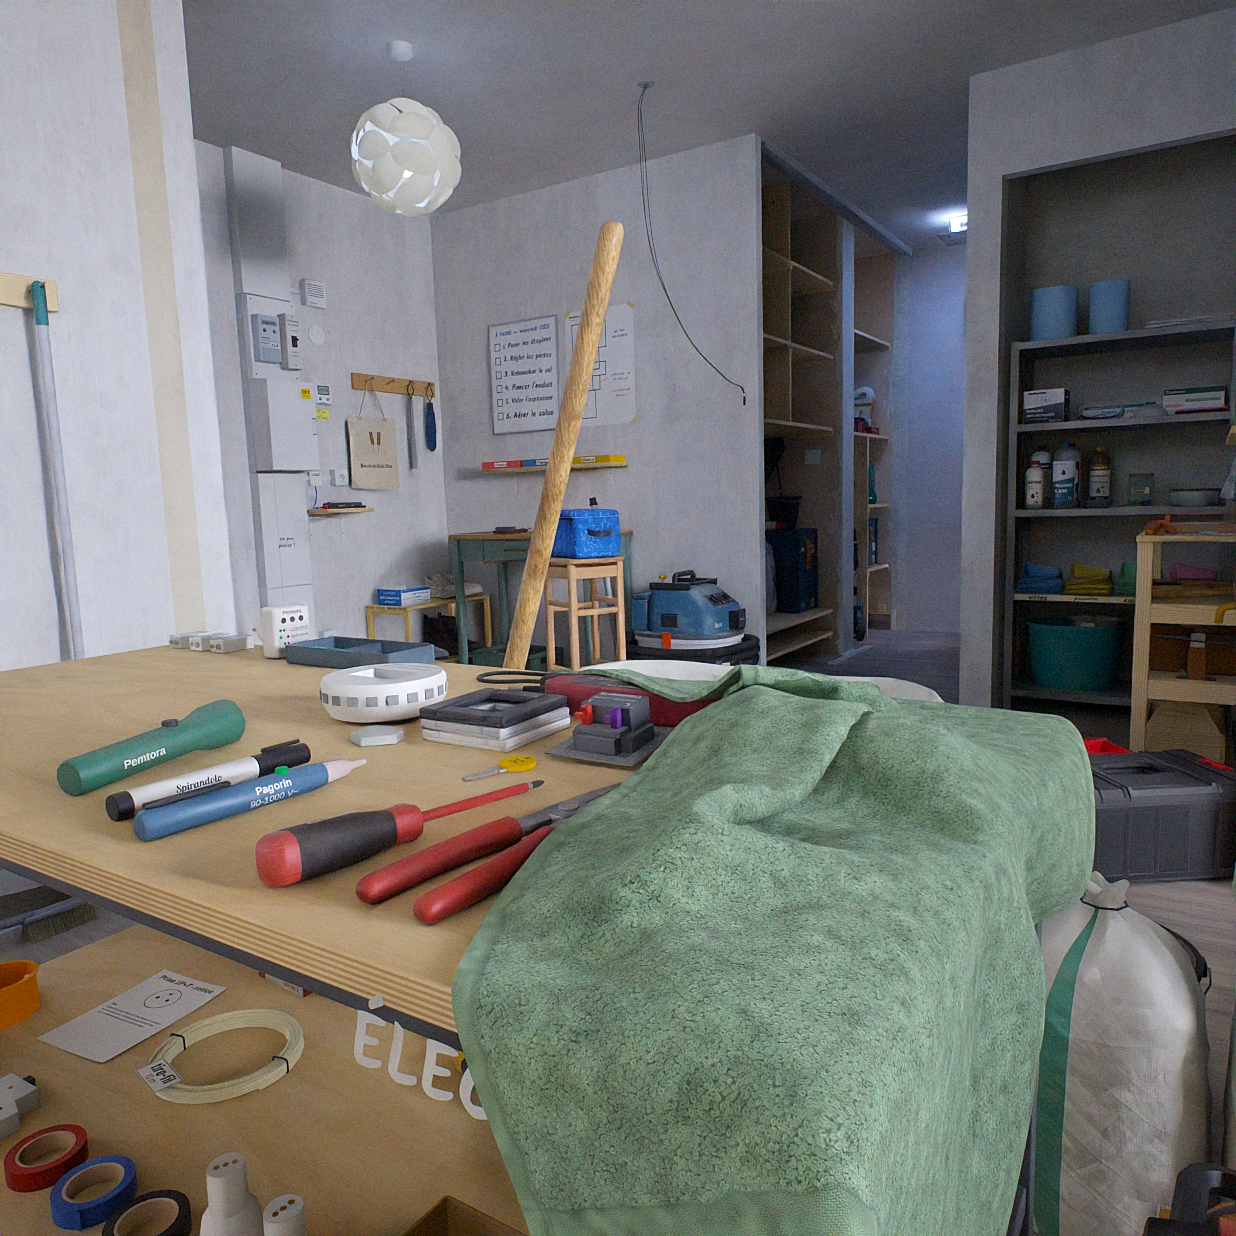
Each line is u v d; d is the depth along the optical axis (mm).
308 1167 740
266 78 3306
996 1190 448
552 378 4660
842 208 4942
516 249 4692
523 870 421
